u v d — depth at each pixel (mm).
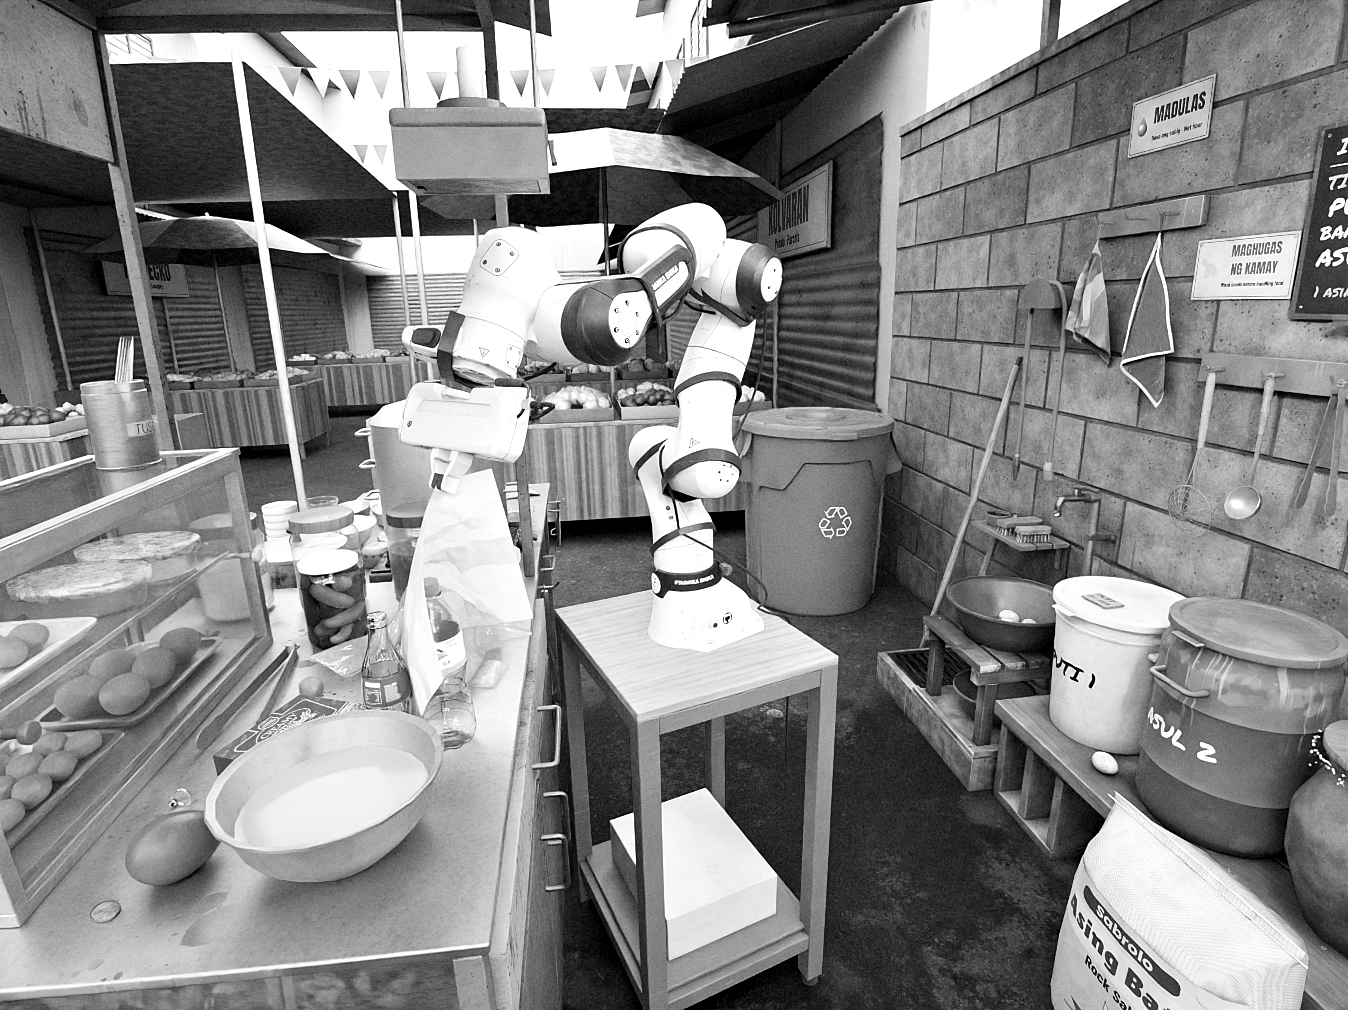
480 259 789
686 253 936
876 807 1913
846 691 2503
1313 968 1071
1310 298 1392
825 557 3020
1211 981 965
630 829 1511
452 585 858
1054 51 2101
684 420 1177
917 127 2986
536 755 978
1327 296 1358
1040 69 2187
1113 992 1109
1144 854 1136
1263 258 1498
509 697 908
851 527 3004
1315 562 1434
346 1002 552
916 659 2557
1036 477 2355
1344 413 1354
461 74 586
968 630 2041
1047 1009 1332
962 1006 1347
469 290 789
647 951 1182
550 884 1074
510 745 806
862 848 1768
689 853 1439
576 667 1454
